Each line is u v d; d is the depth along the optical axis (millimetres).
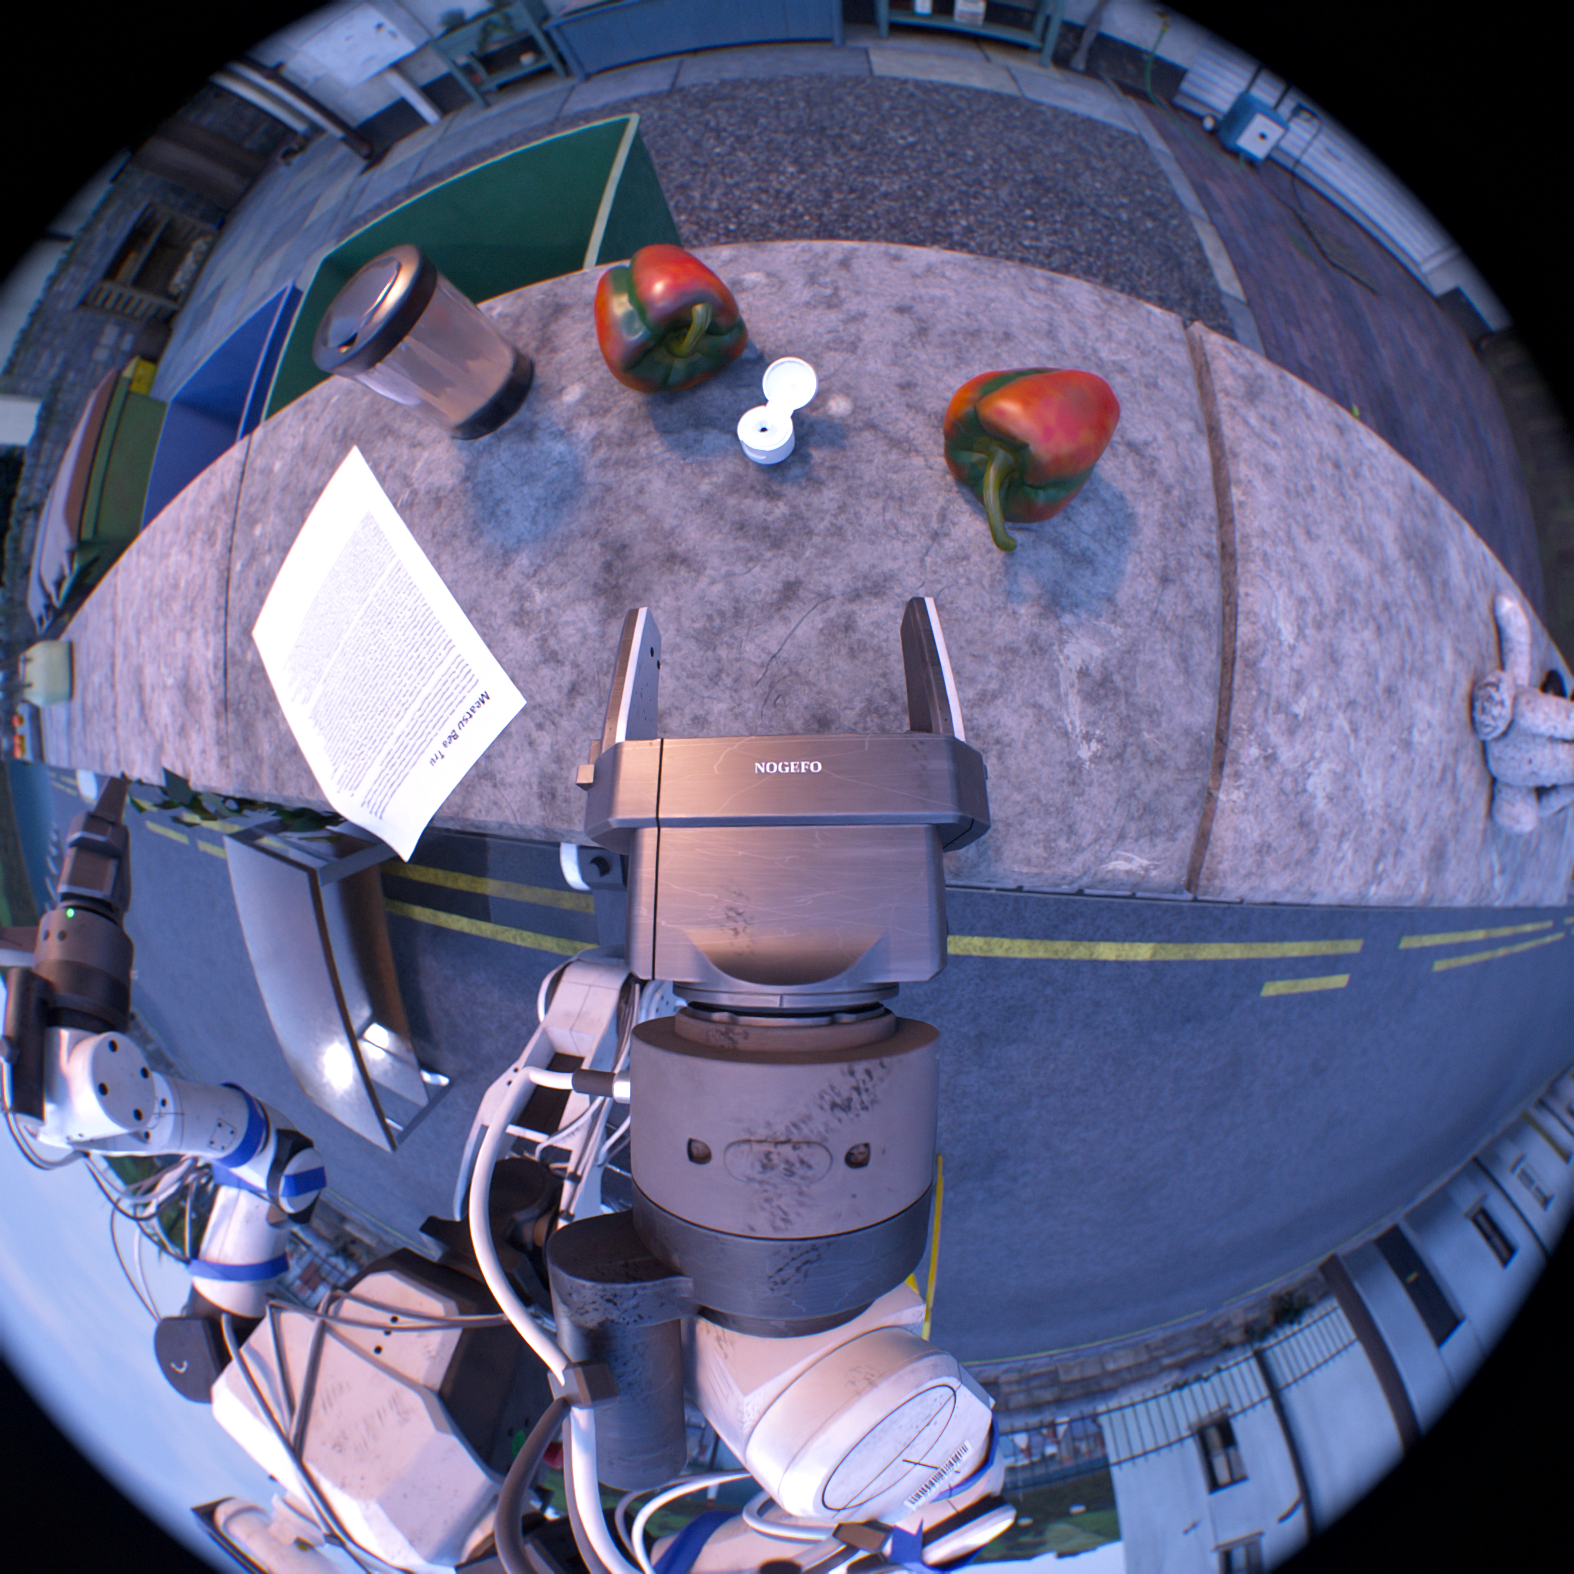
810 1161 85
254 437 256
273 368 342
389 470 249
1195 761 217
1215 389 154
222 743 348
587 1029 626
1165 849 232
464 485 246
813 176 712
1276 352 550
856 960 112
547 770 281
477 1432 156
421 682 281
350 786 310
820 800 122
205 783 363
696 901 122
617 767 131
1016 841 248
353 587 274
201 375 342
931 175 642
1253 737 204
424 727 288
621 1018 661
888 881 118
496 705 275
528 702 272
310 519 267
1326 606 167
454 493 248
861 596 231
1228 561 195
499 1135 123
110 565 521
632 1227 105
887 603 230
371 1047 1590
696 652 251
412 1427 127
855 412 206
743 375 209
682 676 255
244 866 1112
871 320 187
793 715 252
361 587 273
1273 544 170
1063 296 156
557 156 227
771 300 192
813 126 609
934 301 176
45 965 101
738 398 213
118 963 161
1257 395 139
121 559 339
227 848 1119
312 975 1147
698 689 256
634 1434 64
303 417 246
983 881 264
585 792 281
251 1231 222
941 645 146
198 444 472
